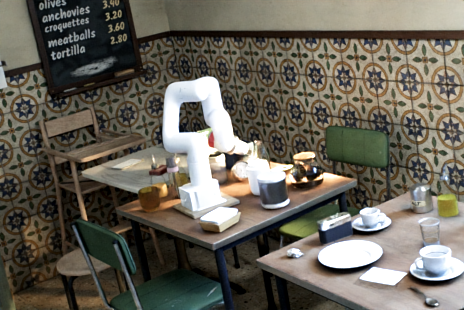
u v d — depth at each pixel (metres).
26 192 4.426
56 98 4.460
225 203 3.005
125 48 4.644
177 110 3.058
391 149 3.572
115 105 4.679
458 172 3.291
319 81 3.836
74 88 4.429
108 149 4.086
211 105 3.064
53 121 4.380
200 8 4.487
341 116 3.781
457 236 2.397
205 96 2.998
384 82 3.482
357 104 3.665
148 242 4.856
